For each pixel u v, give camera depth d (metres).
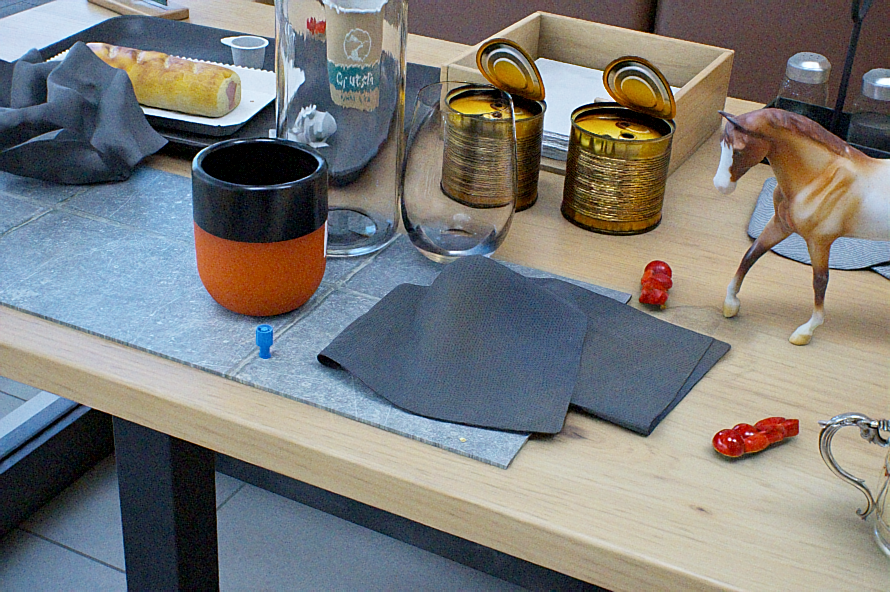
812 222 0.747
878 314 0.835
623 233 0.917
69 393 0.741
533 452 0.678
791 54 1.541
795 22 1.527
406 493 0.657
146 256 0.844
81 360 0.733
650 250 0.900
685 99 0.997
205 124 1.019
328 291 0.816
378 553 1.703
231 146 0.785
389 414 0.697
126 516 1.259
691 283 0.859
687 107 1.009
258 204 0.729
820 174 0.739
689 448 0.689
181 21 1.307
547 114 1.047
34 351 0.740
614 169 0.894
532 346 0.750
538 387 0.722
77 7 1.328
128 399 0.721
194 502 1.253
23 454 1.690
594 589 1.033
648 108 0.922
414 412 0.696
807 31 1.525
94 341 0.752
